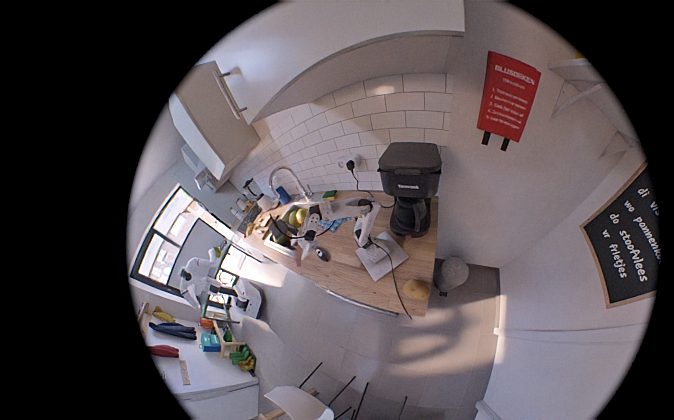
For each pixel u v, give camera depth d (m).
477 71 0.112
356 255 0.522
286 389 0.335
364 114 0.345
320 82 0.133
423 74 0.175
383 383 0.779
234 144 0.244
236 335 0.878
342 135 0.440
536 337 0.386
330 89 0.214
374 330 1.095
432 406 0.574
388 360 0.918
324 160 0.582
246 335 0.928
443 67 0.119
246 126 0.253
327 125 0.390
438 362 0.852
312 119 0.353
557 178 0.244
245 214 1.054
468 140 0.352
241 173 0.681
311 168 0.641
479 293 1.148
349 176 0.672
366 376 0.827
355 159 0.515
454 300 1.161
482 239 0.865
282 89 0.082
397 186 0.328
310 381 0.740
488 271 1.252
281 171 0.673
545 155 0.217
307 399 0.340
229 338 0.666
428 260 0.479
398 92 0.251
